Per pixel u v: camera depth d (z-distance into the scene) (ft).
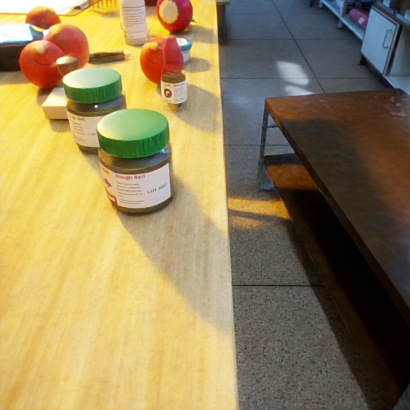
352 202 3.500
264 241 5.196
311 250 4.315
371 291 3.869
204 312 0.974
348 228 3.340
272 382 3.705
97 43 2.713
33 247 1.157
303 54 11.113
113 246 1.158
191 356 0.882
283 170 5.553
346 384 3.685
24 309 0.985
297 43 11.916
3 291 1.030
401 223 3.275
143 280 1.056
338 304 3.751
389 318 3.624
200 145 1.615
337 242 4.411
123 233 1.202
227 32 12.892
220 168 1.480
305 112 4.925
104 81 1.439
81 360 0.877
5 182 1.417
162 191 1.236
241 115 8.117
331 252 4.290
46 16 2.509
